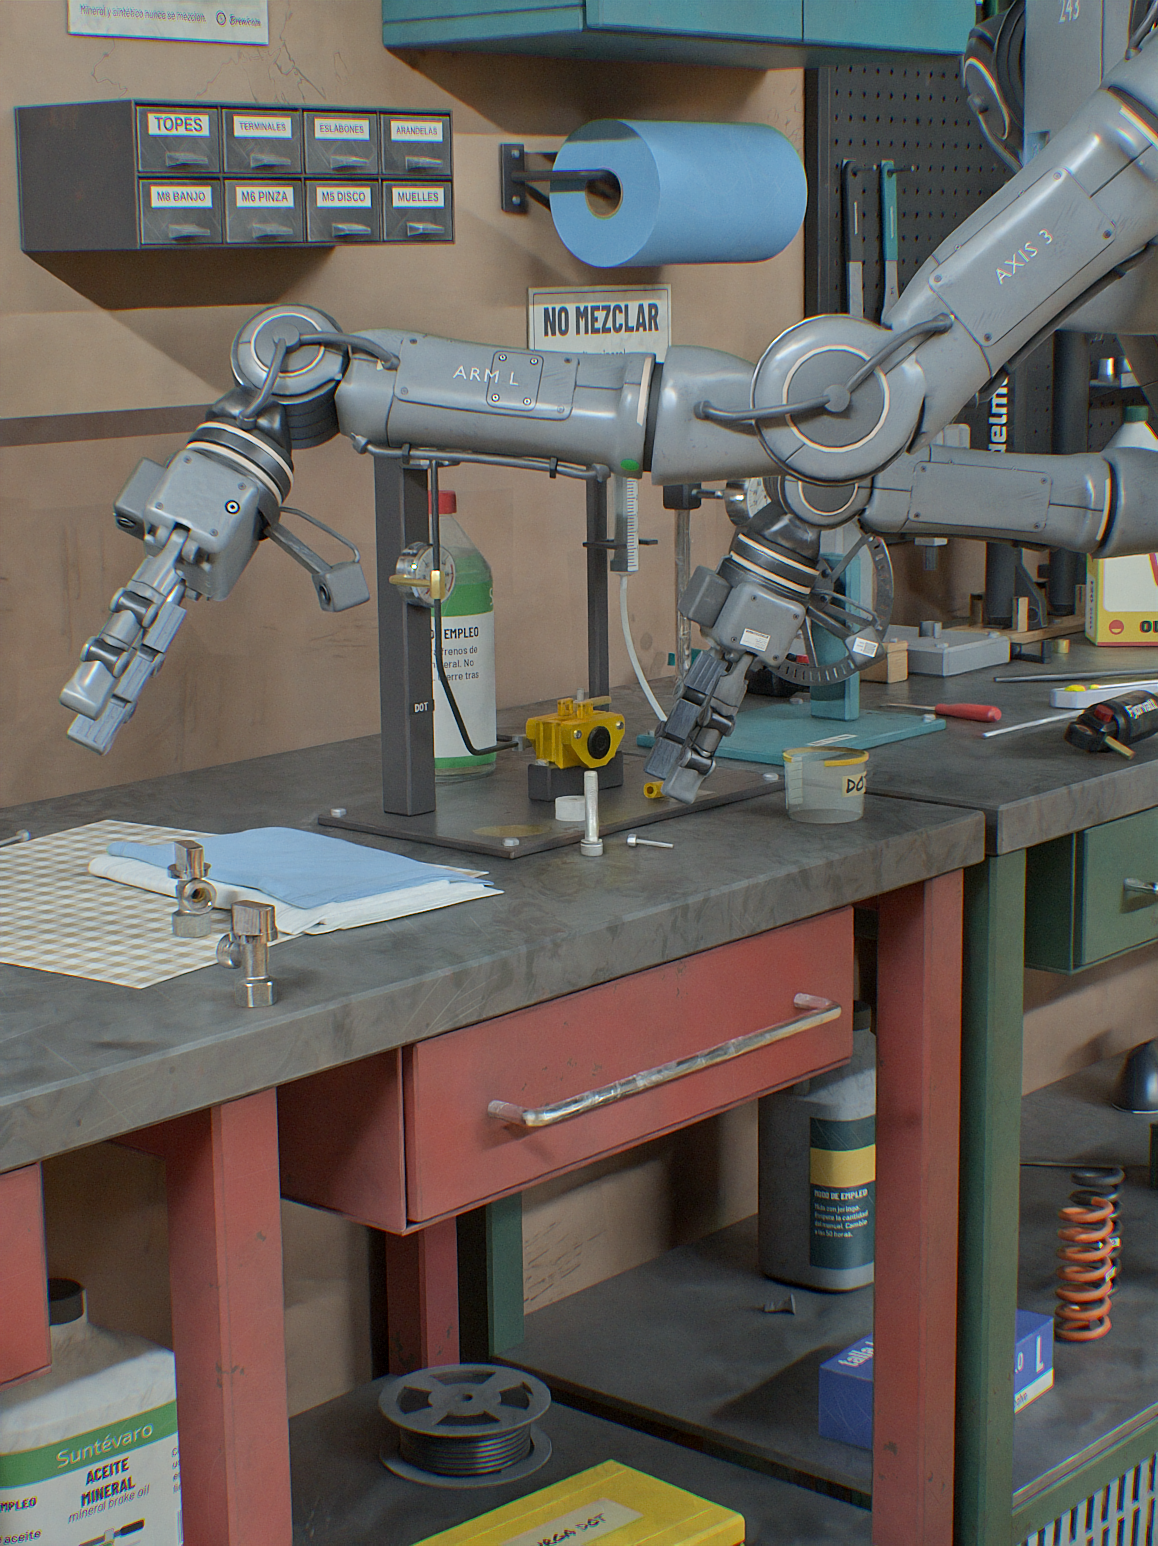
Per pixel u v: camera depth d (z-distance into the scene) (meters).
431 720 2.090
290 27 2.332
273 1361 1.623
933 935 2.106
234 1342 1.597
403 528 2.044
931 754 2.354
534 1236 2.761
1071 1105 3.348
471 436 1.578
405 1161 1.699
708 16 2.352
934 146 3.030
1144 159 1.518
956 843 2.093
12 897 1.875
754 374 1.553
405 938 1.756
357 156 2.226
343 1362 2.573
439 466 2.024
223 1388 1.600
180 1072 1.525
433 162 2.286
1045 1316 2.522
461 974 1.689
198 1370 1.612
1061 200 1.534
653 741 2.396
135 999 1.621
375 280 2.442
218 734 2.365
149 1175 2.364
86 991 1.640
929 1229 2.151
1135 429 3.250
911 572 3.127
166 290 2.264
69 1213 2.301
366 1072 1.699
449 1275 2.559
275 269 2.352
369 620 2.486
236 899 1.804
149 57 2.222
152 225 2.097
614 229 2.510
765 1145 2.772
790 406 1.530
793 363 1.541
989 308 1.542
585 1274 2.830
